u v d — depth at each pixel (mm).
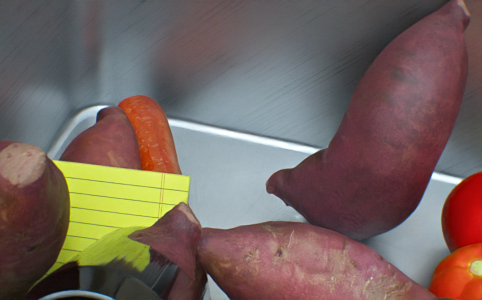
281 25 492
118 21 519
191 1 496
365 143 410
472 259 389
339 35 486
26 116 468
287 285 338
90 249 283
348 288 345
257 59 513
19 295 320
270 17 490
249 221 481
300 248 345
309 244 348
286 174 465
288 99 527
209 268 340
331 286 343
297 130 541
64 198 280
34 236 262
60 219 278
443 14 437
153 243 299
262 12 489
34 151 245
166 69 535
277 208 493
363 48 488
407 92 400
